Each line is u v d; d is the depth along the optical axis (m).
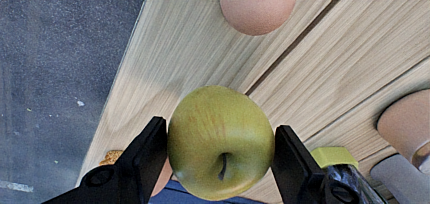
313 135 0.222
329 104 0.186
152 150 0.083
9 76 1.010
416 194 0.218
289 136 0.089
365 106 0.191
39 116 1.206
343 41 0.143
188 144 0.079
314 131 0.212
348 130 0.215
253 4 0.075
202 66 0.150
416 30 0.141
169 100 0.171
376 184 0.314
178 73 0.153
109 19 0.853
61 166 1.580
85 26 0.867
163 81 0.157
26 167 1.560
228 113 0.081
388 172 0.251
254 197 0.320
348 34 0.140
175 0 0.118
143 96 0.166
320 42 0.142
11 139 1.330
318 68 0.158
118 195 0.057
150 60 0.144
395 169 0.244
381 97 0.184
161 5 0.120
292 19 0.130
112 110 0.175
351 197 0.061
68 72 1.015
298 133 0.213
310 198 0.067
